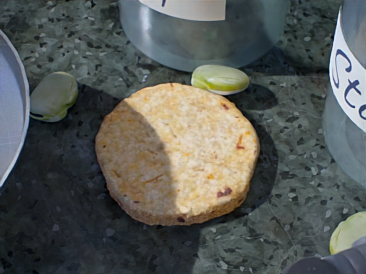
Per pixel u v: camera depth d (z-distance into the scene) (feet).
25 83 1.157
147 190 1.290
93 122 1.400
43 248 1.279
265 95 1.436
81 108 1.414
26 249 1.277
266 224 1.308
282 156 1.373
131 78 1.449
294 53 1.484
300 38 1.502
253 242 1.291
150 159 1.320
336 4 1.546
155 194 1.285
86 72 1.453
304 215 1.317
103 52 1.477
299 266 0.657
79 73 1.452
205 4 1.320
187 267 1.267
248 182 1.313
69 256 1.273
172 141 1.340
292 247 1.288
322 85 1.449
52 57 1.469
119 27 1.507
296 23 1.520
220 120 1.364
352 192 1.340
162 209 1.275
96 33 1.499
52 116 1.376
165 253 1.278
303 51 1.487
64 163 1.357
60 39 1.490
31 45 1.482
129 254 1.276
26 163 1.356
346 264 0.672
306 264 0.659
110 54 1.475
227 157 1.328
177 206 1.276
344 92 1.240
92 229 1.297
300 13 1.533
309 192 1.339
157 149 1.331
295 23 1.520
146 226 1.302
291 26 1.516
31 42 1.485
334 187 1.344
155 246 1.284
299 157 1.372
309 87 1.446
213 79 1.379
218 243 1.289
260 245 1.289
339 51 1.225
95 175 1.347
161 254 1.277
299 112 1.419
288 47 1.491
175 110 1.370
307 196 1.335
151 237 1.292
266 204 1.326
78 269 1.262
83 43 1.486
